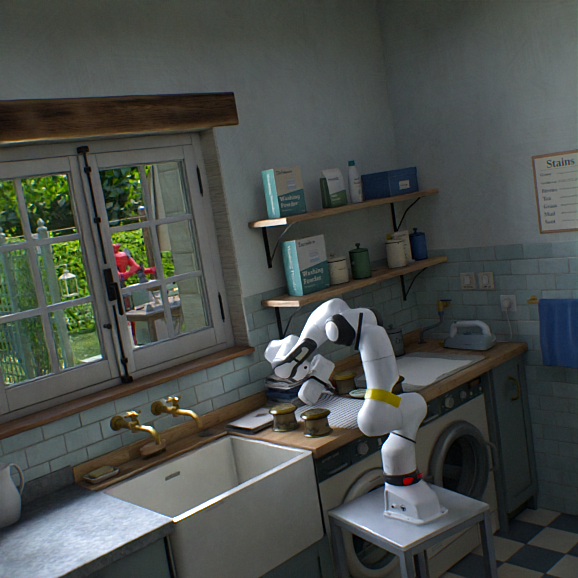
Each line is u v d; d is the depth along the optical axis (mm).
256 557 2577
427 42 3854
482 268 3899
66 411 2765
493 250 3831
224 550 2482
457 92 3792
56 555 2209
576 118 3391
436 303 4155
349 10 3877
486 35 3616
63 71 2798
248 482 2573
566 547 3533
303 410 3238
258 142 3451
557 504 3877
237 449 3077
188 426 3146
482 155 3767
